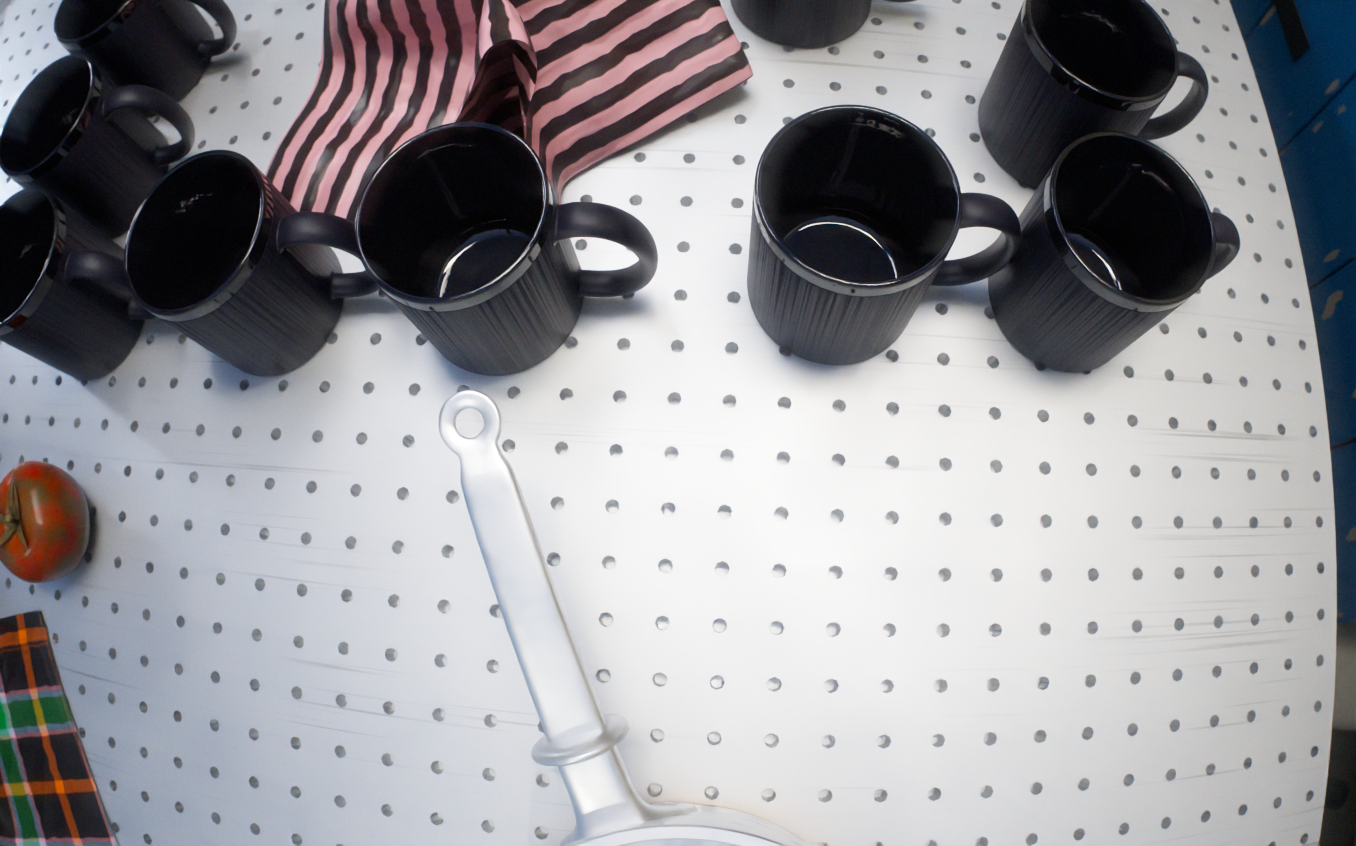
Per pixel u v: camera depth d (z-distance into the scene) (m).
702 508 0.391
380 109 0.440
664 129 0.435
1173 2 0.460
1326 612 0.372
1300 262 0.417
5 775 0.355
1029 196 0.425
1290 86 0.550
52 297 0.336
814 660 0.376
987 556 0.384
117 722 0.368
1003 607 0.379
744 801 0.362
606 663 0.377
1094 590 0.379
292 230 0.335
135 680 0.373
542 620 0.295
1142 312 0.319
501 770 0.366
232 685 0.374
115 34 0.371
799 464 0.395
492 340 0.359
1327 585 0.375
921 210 0.365
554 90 0.397
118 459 0.400
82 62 0.360
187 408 0.406
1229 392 0.400
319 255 0.386
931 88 0.440
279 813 0.359
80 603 0.382
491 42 0.327
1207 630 0.373
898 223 0.395
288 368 0.404
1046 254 0.334
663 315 0.412
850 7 0.417
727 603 0.382
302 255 0.365
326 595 0.384
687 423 0.400
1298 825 0.346
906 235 0.395
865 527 0.388
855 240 0.412
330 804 0.361
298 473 0.397
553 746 0.291
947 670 0.373
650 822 0.294
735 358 0.407
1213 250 0.315
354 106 0.442
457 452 0.295
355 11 0.398
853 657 0.376
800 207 0.407
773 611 0.381
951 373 0.404
